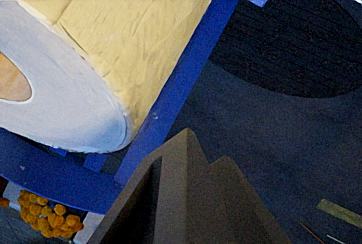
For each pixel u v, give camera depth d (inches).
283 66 84.55
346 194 107.30
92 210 44.55
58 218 142.95
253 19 78.96
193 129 111.80
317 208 116.76
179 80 45.63
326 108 88.63
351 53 76.31
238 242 4.26
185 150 4.27
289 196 117.66
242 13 79.03
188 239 3.24
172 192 3.85
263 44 82.32
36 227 147.78
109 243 4.14
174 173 4.08
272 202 123.25
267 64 85.74
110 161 142.97
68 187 45.09
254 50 84.38
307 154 101.71
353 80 80.59
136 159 45.18
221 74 93.02
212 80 95.48
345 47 75.99
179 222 3.43
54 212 146.96
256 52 84.55
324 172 104.23
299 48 79.81
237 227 4.32
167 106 45.49
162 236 3.45
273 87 89.73
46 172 45.33
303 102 89.86
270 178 114.81
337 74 80.86
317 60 80.37
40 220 143.57
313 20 74.46
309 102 89.21
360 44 74.41
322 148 98.13
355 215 112.36
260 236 4.15
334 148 96.60
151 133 45.33
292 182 112.32
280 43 80.62
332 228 121.25
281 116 95.53
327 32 75.03
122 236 4.22
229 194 4.54
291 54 81.52
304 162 104.34
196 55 45.78
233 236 3.68
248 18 79.22
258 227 4.19
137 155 45.20
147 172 4.54
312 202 115.56
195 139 4.56
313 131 95.14
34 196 143.57
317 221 121.55
